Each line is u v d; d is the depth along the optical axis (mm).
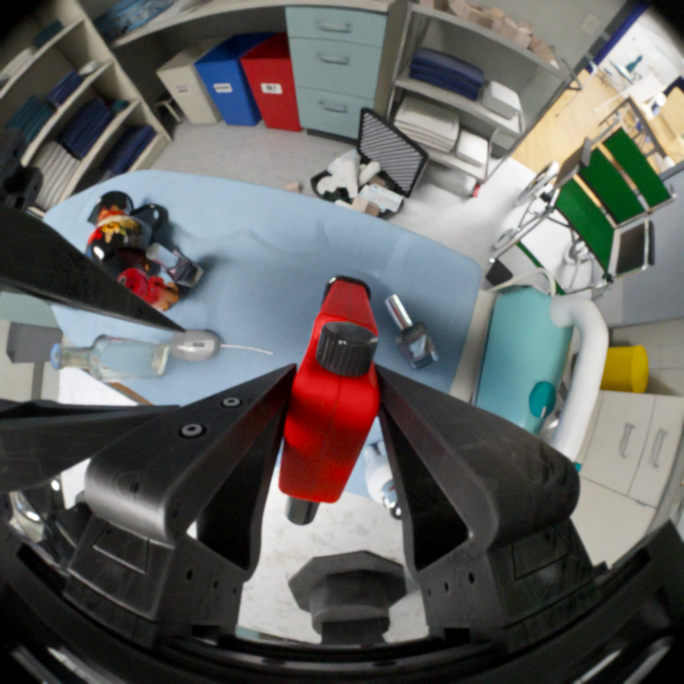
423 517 53
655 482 329
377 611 222
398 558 308
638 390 692
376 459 207
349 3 344
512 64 587
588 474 657
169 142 1210
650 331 775
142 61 697
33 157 461
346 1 336
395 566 298
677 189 398
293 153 1215
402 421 62
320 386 69
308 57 636
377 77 683
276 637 873
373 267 282
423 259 285
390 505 149
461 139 1060
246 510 54
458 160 1094
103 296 51
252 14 601
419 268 284
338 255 282
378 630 196
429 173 1229
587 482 642
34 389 968
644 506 327
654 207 469
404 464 66
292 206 286
